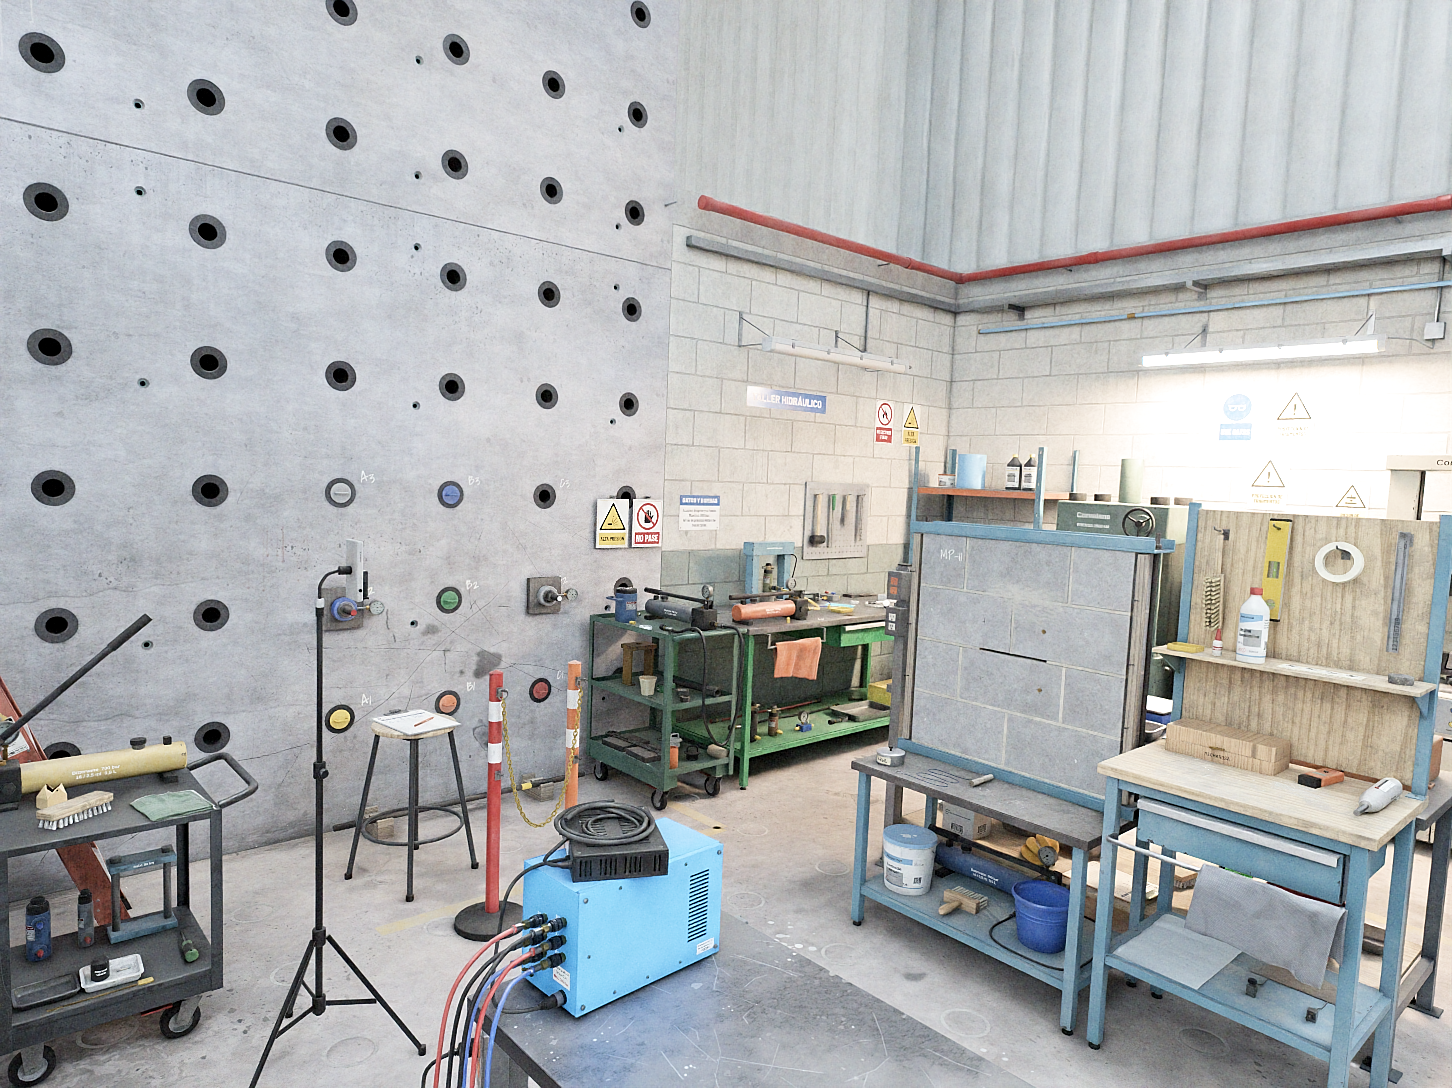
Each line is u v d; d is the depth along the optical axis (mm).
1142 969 2592
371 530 4045
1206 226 5469
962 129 6715
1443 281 4543
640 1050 1451
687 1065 1419
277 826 3897
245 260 3620
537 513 4587
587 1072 1393
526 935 1481
